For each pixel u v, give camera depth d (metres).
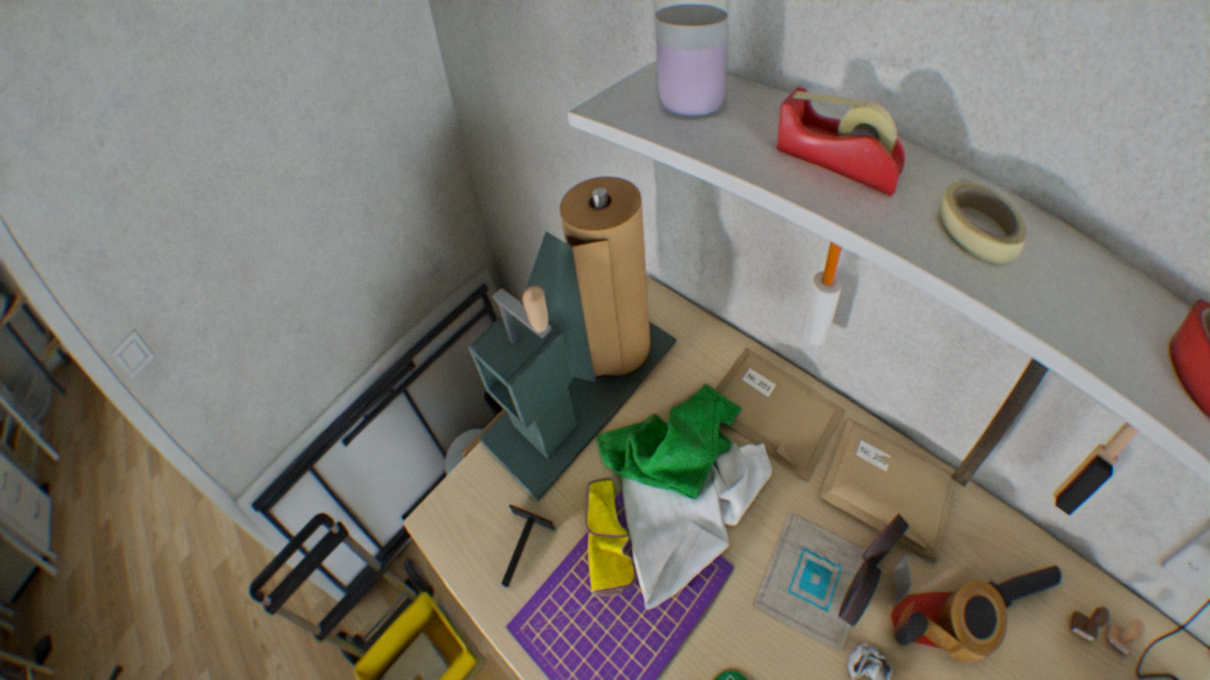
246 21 0.792
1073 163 0.409
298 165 1.042
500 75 1.105
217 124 0.833
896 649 0.602
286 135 0.985
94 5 0.503
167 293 0.859
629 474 0.801
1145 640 0.486
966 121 0.489
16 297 1.922
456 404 1.721
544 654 0.654
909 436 0.823
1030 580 0.575
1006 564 0.640
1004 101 0.440
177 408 0.958
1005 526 0.679
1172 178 0.318
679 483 0.771
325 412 1.351
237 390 1.100
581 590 0.711
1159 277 0.373
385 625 1.385
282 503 1.278
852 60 0.556
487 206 1.547
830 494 0.756
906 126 0.552
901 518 0.649
